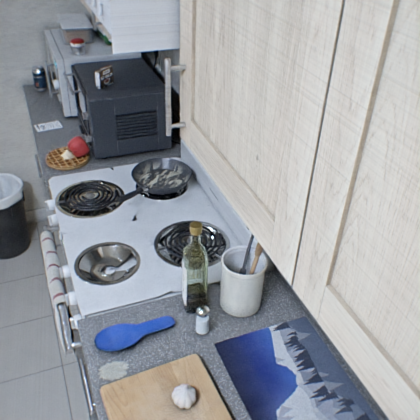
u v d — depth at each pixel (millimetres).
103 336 1280
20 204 2757
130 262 1590
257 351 1264
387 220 515
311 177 629
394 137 481
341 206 575
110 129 1955
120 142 2004
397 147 480
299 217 674
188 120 1048
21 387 2183
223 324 1339
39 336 2417
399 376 534
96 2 1039
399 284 516
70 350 1473
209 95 927
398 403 544
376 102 496
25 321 2491
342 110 538
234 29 771
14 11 2450
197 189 1874
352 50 503
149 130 2024
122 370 1207
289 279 740
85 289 1420
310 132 607
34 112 2387
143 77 2081
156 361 1232
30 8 2469
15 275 2758
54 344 2380
